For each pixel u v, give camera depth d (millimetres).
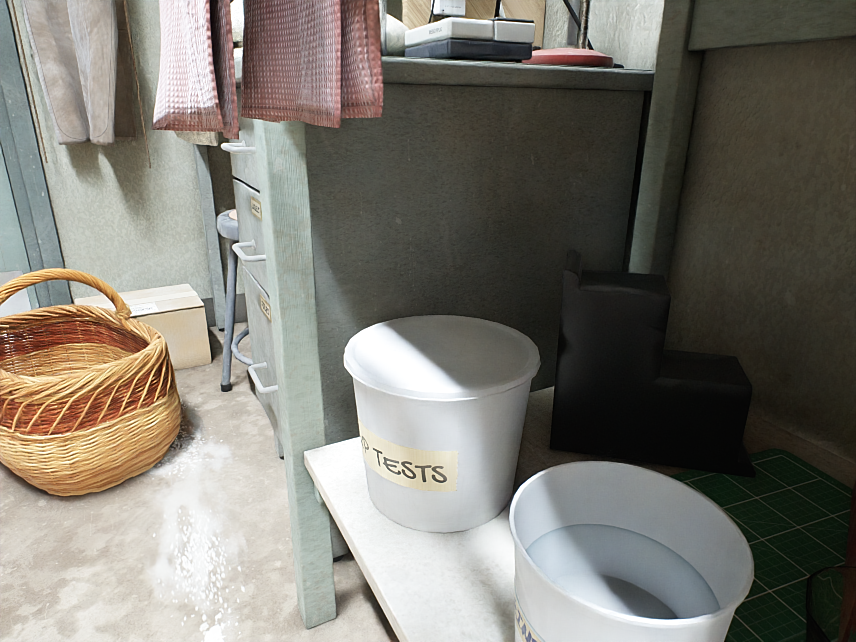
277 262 622
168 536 975
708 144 837
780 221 762
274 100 289
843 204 691
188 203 1752
